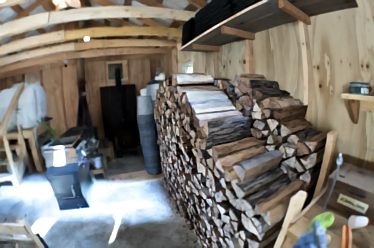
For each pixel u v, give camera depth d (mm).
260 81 1071
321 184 677
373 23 420
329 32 741
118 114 4012
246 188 684
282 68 1205
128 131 3647
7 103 2052
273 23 1096
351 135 718
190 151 1359
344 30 632
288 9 720
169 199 1997
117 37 3766
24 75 2828
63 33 1689
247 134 1055
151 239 1318
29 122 2403
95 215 1589
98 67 3711
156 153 2631
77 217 1493
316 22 808
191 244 1255
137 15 1575
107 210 1712
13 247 390
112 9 1447
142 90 3900
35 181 2097
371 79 543
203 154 1009
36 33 2620
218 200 909
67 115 3550
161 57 4220
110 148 3179
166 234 1392
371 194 338
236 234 781
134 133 4253
